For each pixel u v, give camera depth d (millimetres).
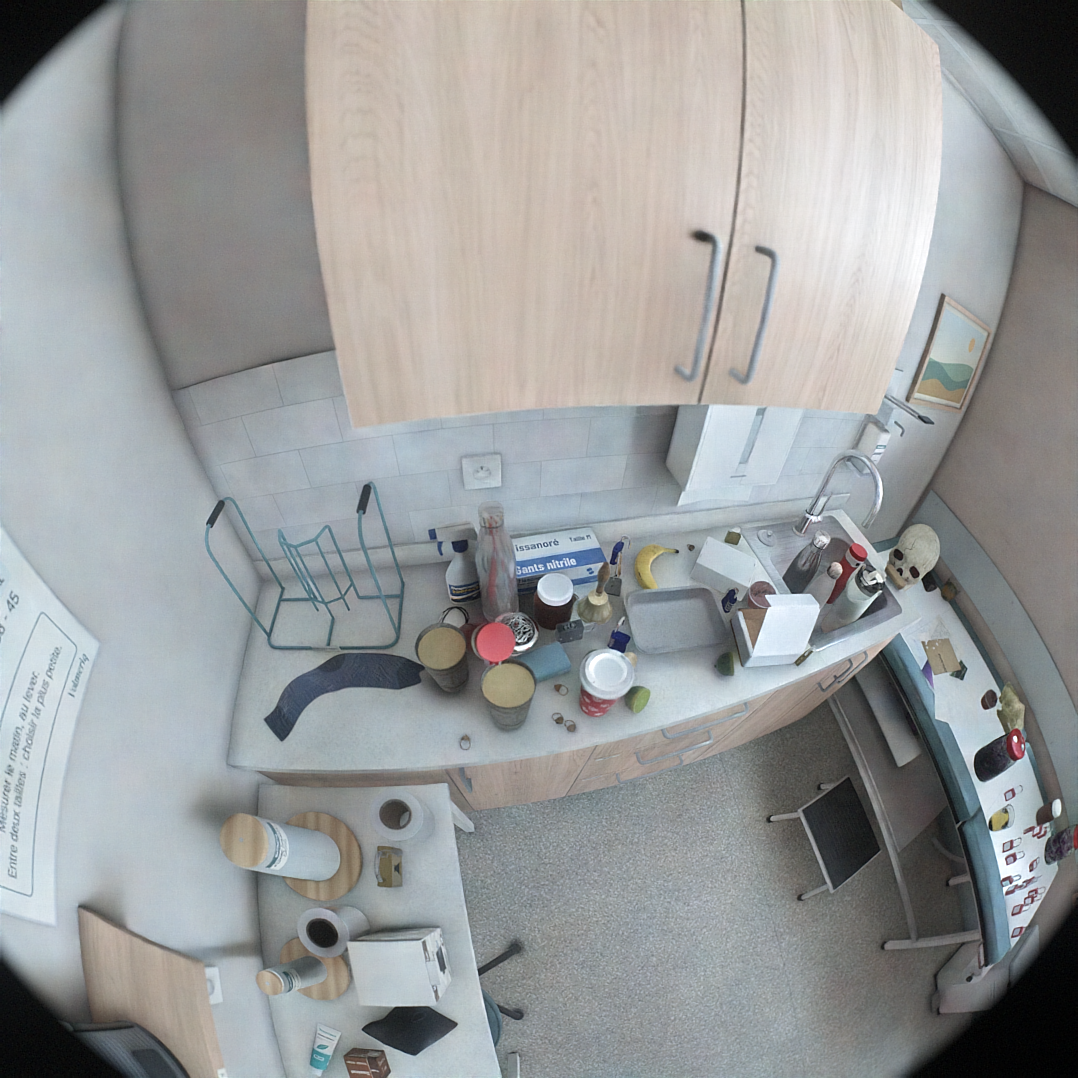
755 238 325
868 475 991
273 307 558
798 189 277
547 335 390
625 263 344
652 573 1010
